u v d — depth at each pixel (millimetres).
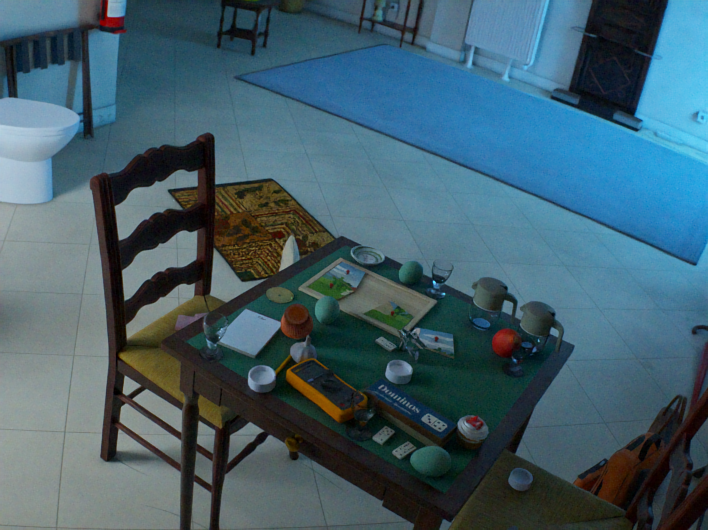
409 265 2045
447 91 6387
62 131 3342
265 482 2332
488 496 1804
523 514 1773
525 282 3755
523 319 1848
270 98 5430
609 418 2917
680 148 6436
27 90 3898
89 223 3480
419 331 1758
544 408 2907
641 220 4747
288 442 1553
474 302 1916
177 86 5334
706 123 6419
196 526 2125
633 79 6602
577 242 4278
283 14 7888
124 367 2033
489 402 1689
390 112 5610
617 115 6608
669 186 5449
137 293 2066
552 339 1961
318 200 4122
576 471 2617
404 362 1724
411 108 5788
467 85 6681
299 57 6505
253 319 1787
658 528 1436
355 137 5044
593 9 6554
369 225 3976
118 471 2241
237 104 5206
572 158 5518
